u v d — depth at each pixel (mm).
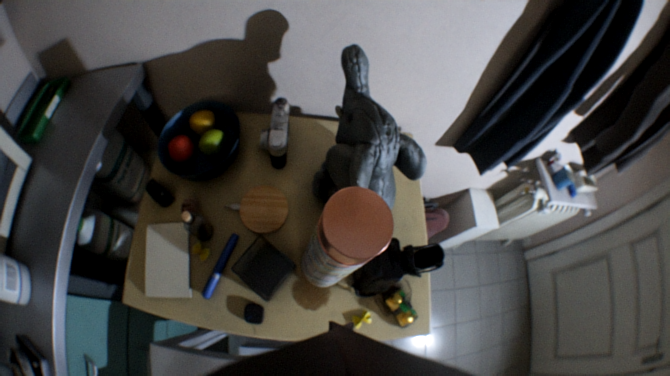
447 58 423
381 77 489
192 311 357
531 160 726
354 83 348
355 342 53
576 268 879
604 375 370
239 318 370
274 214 457
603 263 682
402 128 641
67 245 224
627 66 242
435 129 634
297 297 405
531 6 265
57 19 195
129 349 356
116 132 477
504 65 406
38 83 302
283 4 342
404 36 392
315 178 456
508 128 487
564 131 550
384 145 334
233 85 511
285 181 503
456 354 1012
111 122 336
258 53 436
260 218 448
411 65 453
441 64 439
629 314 391
